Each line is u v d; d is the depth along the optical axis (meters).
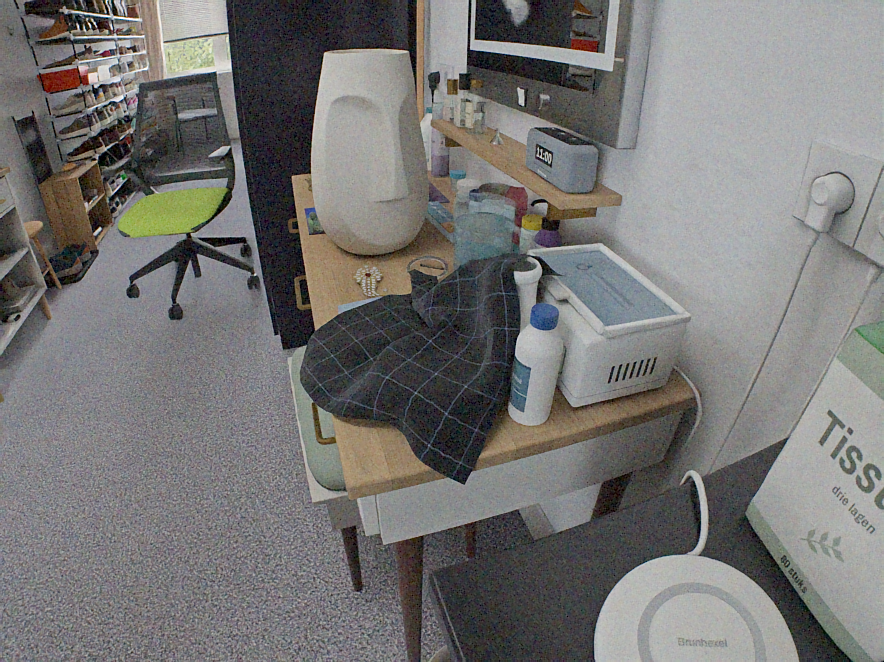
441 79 1.317
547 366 0.475
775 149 0.421
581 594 0.198
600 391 0.534
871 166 0.318
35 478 1.245
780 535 0.199
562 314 0.535
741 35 0.420
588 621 0.187
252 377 1.729
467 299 0.595
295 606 1.023
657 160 0.601
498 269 0.509
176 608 0.979
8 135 2.146
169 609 0.974
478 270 0.576
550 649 0.177
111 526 1.147
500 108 1.021
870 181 0.322
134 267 2.493
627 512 0.235
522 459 0.532
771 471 0.207
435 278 0.781
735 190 0.486
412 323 0.669
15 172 2.217
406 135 0.772
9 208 1.680
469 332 0.571
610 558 0.213
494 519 1.253
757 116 0.432
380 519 0.514
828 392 0.173
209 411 1.569
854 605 0.155
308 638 0.958
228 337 1.939
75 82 2.540
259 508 1.256
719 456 0.569
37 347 1.832
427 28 1.384
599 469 0.602
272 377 1.733
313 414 0.642
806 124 0.378
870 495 0.150
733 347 0.529
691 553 0.206
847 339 0.163
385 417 0.505
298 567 1.113
